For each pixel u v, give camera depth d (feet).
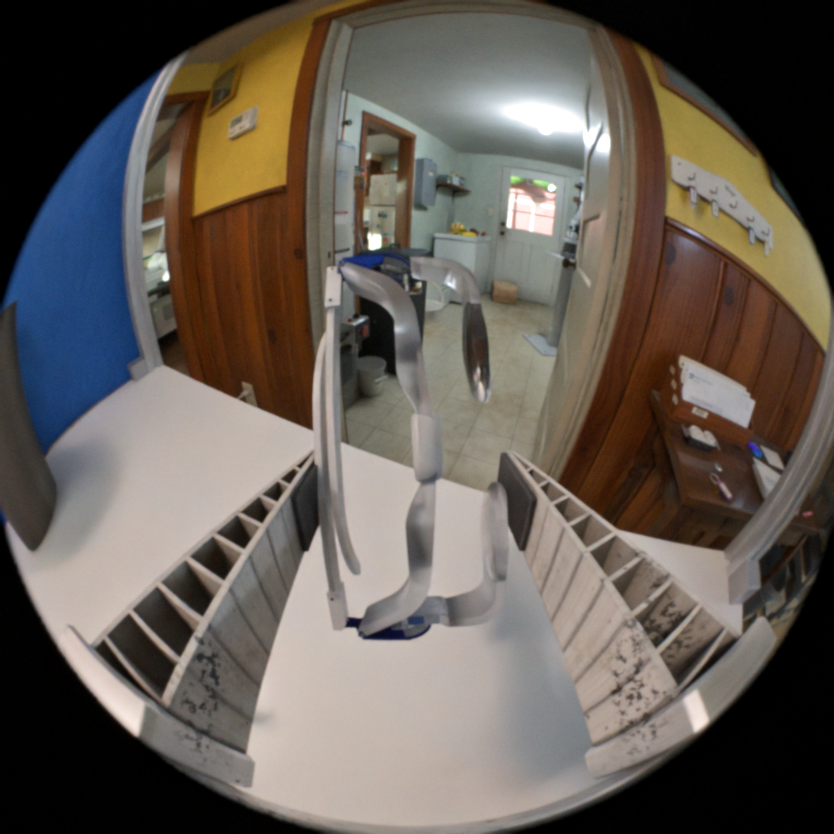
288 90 1.526
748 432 1.241
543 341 9.213
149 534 0.671
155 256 6.482
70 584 0.330
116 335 1.252
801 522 0.565
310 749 0.297
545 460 3.243
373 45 1.903
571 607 0.167
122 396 1.292
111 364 1.268
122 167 0.629
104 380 1.240
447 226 12.225
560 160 8.508
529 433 5.511
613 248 1.899
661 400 1.774
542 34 0.972
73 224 0.497
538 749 0.297
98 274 0.928
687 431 1.388
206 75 1.057
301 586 0.665
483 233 11.504
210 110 1.662
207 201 2.620
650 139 0.922
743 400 1.270
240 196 2.451
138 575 0.539
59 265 0.547
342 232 3.799
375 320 6.414
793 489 0.308
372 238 12.290
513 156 9.780
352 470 1.014
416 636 0.296
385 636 0.288
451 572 0.732
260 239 2.624
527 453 5.071
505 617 0.622
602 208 1.918
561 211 10.563
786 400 1.148
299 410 3.772
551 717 0.373
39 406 0.664
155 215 8.301
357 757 0.301
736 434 1.313
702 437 1.328
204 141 2.067
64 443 0.862
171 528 0.717
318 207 2.436
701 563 0.633
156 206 8.053
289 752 0.273
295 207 2.290
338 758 0.290
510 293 12.270
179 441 1.046
